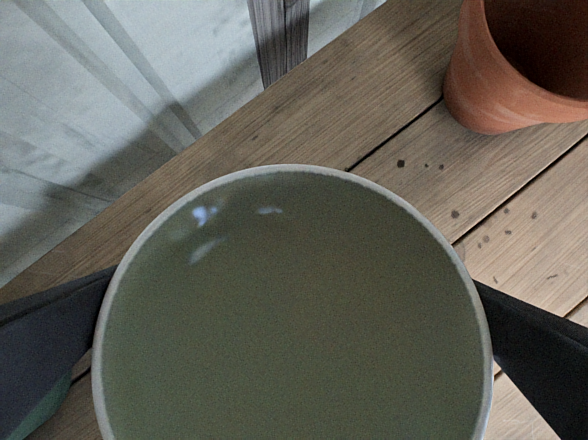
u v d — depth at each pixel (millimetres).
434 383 92
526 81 262
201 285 107
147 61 337
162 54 341
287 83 411
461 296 94
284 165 109
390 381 97
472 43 282
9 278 536
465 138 401
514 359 80
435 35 415
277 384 98
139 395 86
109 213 398
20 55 250
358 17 574
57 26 260
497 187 395
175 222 102
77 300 79
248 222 113
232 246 111
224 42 386
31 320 65
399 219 105
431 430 85
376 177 398
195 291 105
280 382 99
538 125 402
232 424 92
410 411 91
